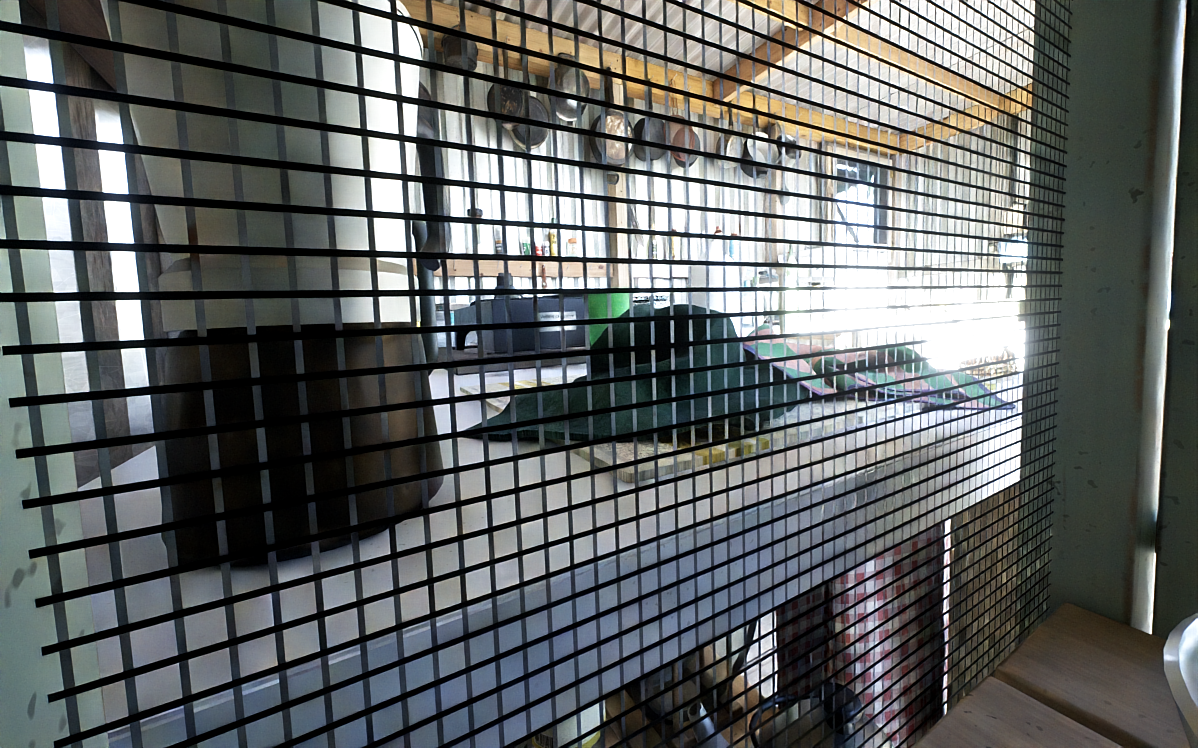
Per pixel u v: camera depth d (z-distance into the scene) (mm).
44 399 53
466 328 77
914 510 217
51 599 54
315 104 140
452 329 76
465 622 79
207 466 136
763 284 2318
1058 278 211
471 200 77
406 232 72
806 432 248
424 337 336
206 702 89
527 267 2072
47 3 52
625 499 177
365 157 69
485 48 1885
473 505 179
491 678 116
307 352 142
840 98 2823
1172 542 197
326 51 140
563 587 125
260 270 136
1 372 51
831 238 3125
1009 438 268
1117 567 200
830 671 555
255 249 62
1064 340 211
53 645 54
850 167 3190
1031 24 2193
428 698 109
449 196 1935
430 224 244
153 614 117
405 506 162
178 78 58
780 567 171
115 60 55
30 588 53
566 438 88
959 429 253
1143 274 189
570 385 87
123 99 55
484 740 116
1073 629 193
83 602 62
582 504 90
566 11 1915
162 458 59
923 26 2155
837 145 3140
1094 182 199
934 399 311
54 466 59
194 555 136
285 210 64
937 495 228
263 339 63
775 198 2799
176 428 140
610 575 133
